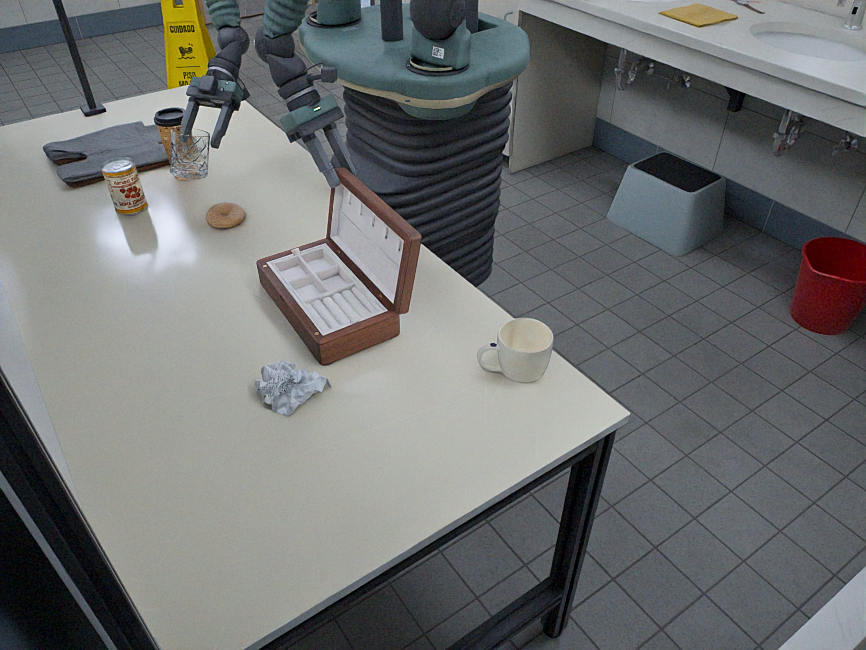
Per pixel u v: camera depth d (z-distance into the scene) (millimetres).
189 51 3670
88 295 1351
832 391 2177
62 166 1695
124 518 960
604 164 3361
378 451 1050
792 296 2552
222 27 1567
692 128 2989
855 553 1740
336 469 1024
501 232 2893
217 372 1184
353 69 1431
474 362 1202
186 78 3722
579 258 2745
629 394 2169
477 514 987
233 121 1977
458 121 1577
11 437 502
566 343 2355
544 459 1038
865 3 2170
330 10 1577
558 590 1429
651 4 2446
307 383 1159
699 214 2701
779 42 2339
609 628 1594
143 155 1775
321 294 1264
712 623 1603
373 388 1154
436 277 1394
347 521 956
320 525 951
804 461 1964
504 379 1169
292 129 1258
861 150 2443
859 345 2343
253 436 1074
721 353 2314
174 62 3686
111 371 1186
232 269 1417
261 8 5206
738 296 2553
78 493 993
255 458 1041
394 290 1241
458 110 1413
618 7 2419
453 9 1310
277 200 1632
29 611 692
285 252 1366
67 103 3952
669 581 1683
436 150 1593
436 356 1214
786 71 1973
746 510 1839
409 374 1179
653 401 2145
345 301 1257
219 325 1280
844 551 1745
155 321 1289
